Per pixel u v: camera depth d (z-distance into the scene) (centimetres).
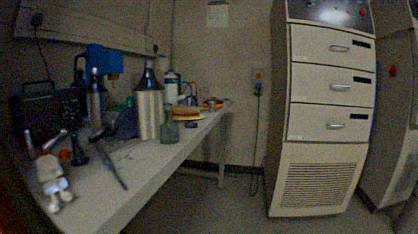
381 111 80.8
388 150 68.7
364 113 65.7
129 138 33.6
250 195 124.6
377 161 79.7
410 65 45.0
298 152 79.3
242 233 85.6
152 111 34.0
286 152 80.9
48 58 42.4
